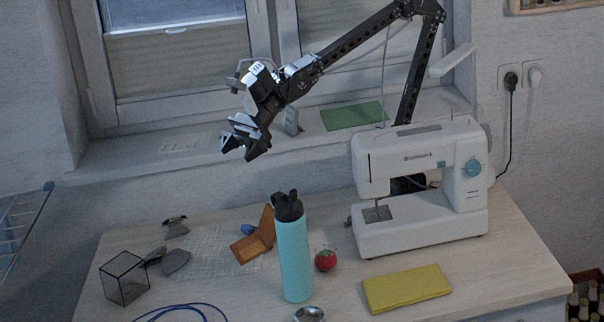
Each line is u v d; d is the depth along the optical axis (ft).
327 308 4.738
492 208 5.824
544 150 6.848
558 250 7.346
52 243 5.799
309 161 6.187
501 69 6.357
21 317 5.951
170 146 5.952
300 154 6.139
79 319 4.775
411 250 5.321
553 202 7.104
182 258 5.327
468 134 5.138
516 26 6.287
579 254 7.446
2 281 4.341
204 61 6.154
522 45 6.372
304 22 6.338
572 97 6.721
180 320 4.706
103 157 5.825
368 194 5.069
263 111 4.830
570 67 6.596
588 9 6.431
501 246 5.304
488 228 5.419
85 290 5.078
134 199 5.862
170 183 5.901
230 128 6.245
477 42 6.235
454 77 6.942
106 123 6.075
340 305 4.760
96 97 5.974
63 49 5.722
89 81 5.912
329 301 4.806
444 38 6.686
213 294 4.950
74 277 5.957
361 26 5.281
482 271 5.027
